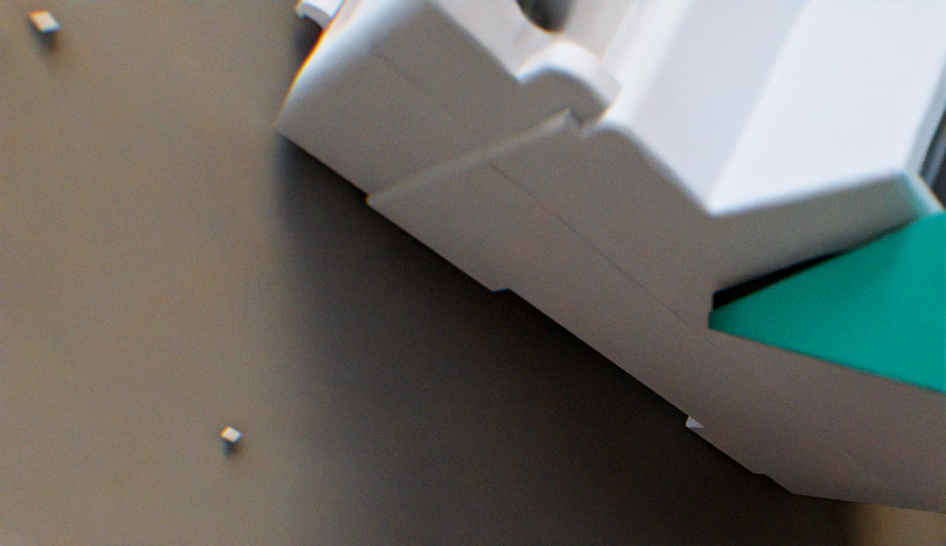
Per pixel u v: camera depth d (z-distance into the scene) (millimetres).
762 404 110
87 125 82
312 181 95
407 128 80
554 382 117
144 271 85
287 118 88
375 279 100
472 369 109
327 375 97
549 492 118
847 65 67
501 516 114
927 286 58
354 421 100
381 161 89
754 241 72
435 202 90
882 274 61
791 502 152
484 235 93
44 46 80
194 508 90
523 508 116
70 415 83
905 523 177
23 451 81
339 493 99
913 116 59
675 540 135
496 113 72
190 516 90
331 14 89
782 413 110
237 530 93
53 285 81
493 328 111
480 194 84
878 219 63
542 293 103
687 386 114
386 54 70
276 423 94
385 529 103
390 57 70
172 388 88
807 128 67
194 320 89
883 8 68
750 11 72
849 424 104
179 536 89
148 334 86
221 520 92
